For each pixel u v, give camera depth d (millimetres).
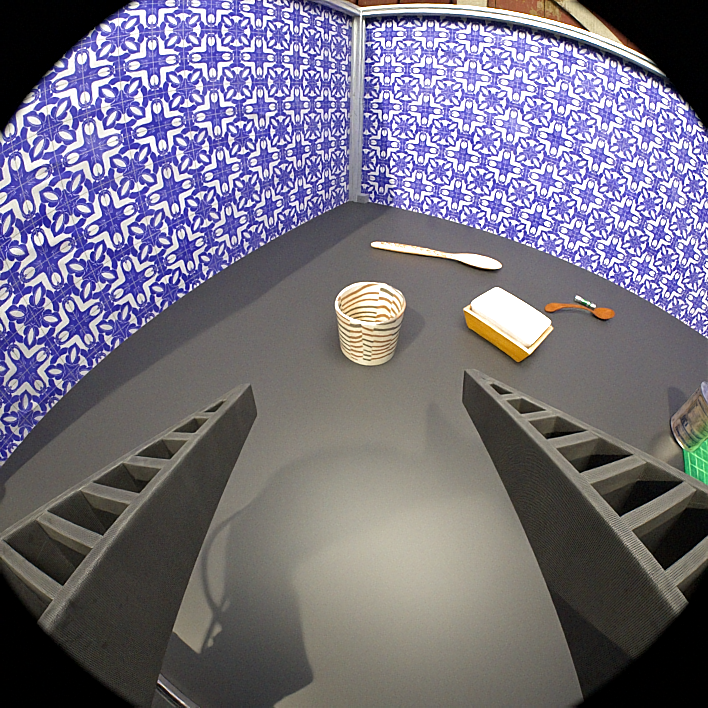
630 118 359
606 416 342
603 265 641
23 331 253
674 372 403
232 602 198
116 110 245
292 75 479
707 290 446
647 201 460
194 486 59
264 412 352
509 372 404
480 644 170
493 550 237
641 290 602
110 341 409
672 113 266
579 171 535
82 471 265
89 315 358
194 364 403
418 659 166
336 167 784
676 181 370
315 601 208
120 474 52
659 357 434
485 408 82
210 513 64
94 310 364
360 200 899
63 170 225
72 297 320
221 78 358
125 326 430
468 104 574
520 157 602
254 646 170
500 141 601
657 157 372
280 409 356
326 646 177
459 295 536
